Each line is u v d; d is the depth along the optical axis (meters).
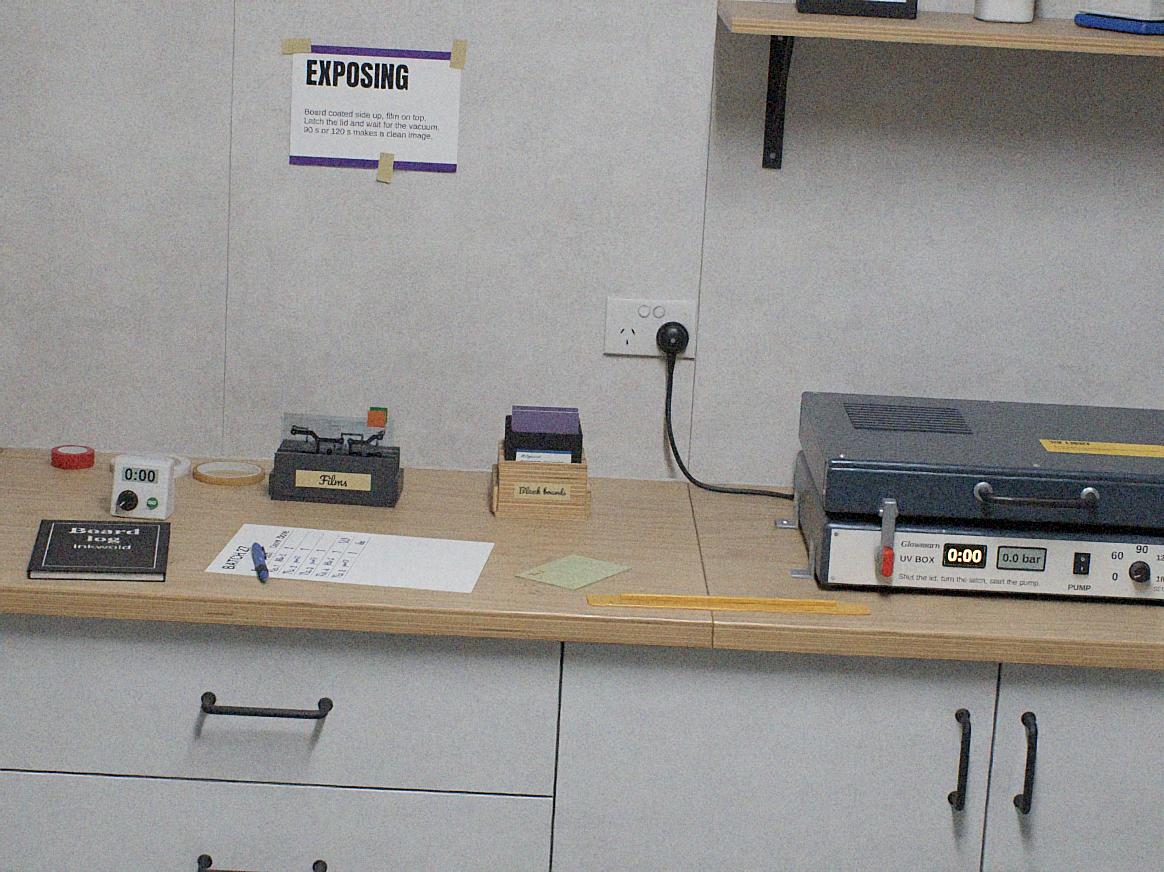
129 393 3.622
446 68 3.529
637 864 3.147
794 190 3.570
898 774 3.126
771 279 3.595
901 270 3.594
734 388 3.627
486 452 3.643
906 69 3.536
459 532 3.348
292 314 3.600
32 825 3.131
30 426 3.630
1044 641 3.058
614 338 3.601
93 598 3.038
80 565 3.086
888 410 3.399
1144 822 3.141
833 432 3.274
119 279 3.588
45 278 3.587
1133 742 3.120
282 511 3.398
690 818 3.136
